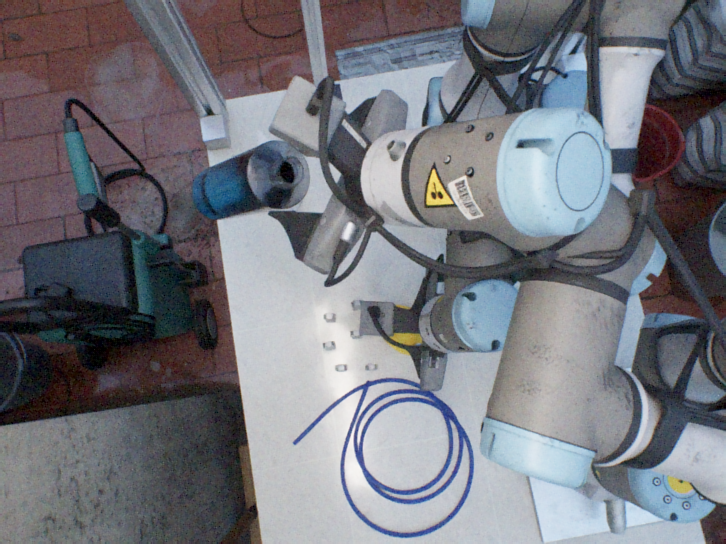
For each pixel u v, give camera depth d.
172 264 1.372
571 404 0.306
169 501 0.956
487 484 0.792
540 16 0.462
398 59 1.901
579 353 0.311
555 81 0.664
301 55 1.908
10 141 1.863
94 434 0.742
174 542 0.950
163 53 0.683
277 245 0.854
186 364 1.733
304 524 0.785
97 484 0.727
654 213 0.327
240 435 1.551
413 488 0.792
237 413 1.555
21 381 1.506
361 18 1.929
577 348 0.311
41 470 0.613
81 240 1.289
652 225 0.328
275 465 0.799
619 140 0.486
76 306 1.026
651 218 0.326
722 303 1.751
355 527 0.784
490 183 0.275
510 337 0.338
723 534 1.636
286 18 1.931
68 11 1.943
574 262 0.322
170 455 0.996
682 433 0.344
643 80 0.474
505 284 0.484
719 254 1.774
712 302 1.752
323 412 0.805
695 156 1.678
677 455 0.345
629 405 0.321
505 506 0.787
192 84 0.777
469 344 0.490
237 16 1.935
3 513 0.540
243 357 0.825
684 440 0.344
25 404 1.716
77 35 1.927
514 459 0.307
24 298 0.938
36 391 1.649
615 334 0.321
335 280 0.380
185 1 1.946
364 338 0.828
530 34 0.487
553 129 0.256
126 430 0.840
